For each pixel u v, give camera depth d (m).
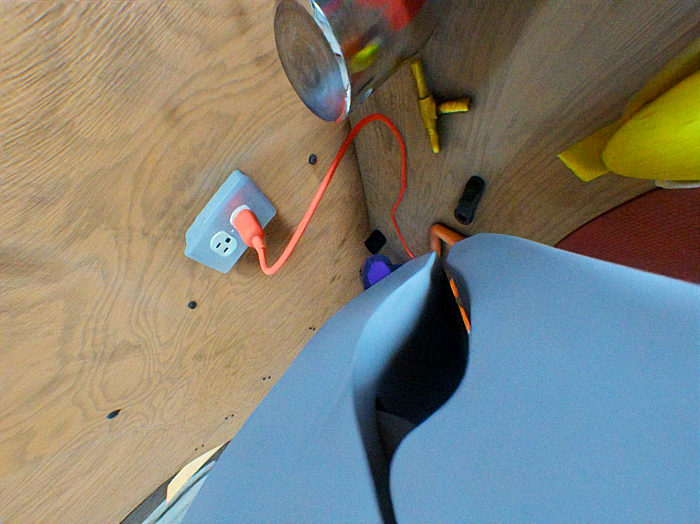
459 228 0.220
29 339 0.153
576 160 0.075
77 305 0.156
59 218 0.121
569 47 0.076
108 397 0.243
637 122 0.059
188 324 0.286
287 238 0.337
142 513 0.998
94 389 0.221
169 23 0.105
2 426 0.187
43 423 0.209
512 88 0.091
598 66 0.076
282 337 0.589
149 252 0.182
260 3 0.125
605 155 0.065
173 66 0.115
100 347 0.193
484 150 0.127
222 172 0.196
